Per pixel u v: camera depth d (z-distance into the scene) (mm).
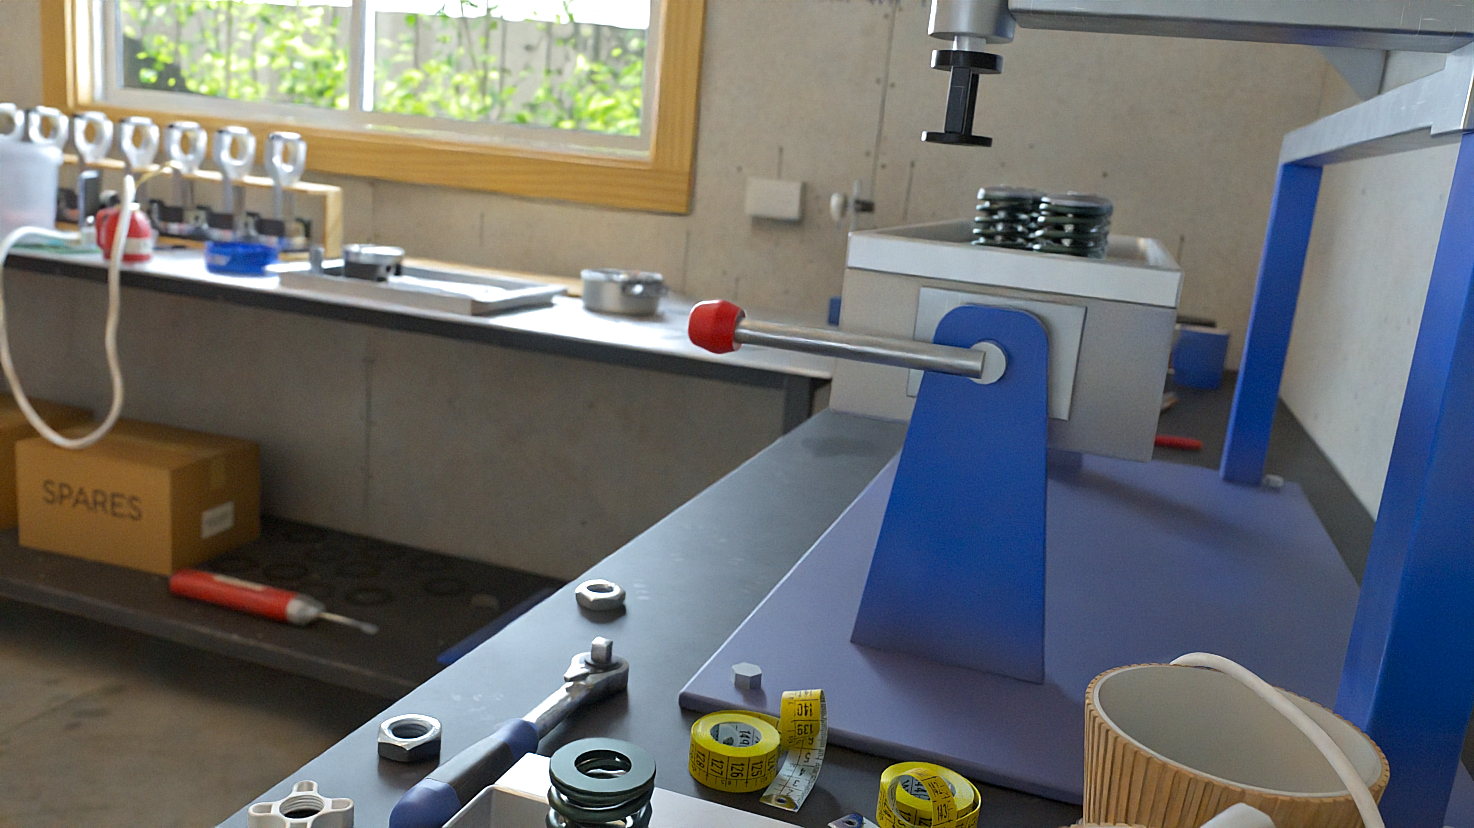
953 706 651
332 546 2776
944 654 707
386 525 2901
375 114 2759
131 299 3034
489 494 2789
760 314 2332
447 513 2837
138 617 2321
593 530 2716
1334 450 1469
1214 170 2162
